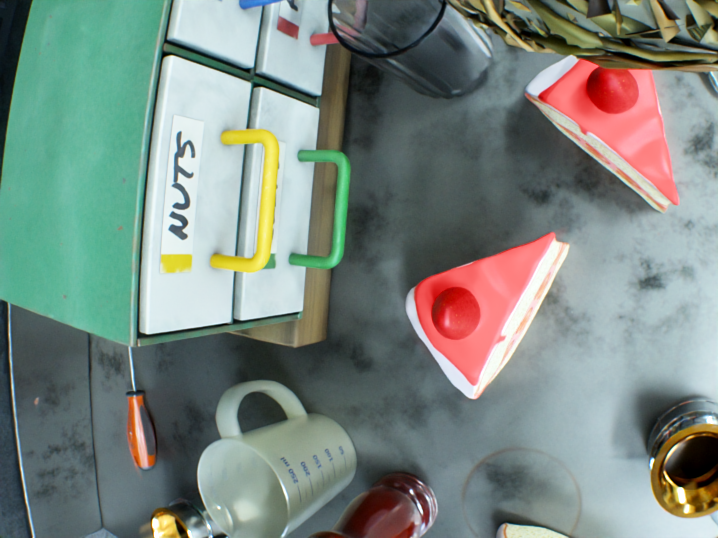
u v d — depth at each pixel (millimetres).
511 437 328
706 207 269
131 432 460
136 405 465
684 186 274
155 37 218
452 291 256
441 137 343
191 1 224
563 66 264
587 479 305
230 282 278
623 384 295
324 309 378
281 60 290
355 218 374
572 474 310
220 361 436
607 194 297
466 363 274
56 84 259
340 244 306
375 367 371
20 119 280
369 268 371
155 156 226
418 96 349
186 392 457
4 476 449
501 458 332
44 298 265
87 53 244
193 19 228
